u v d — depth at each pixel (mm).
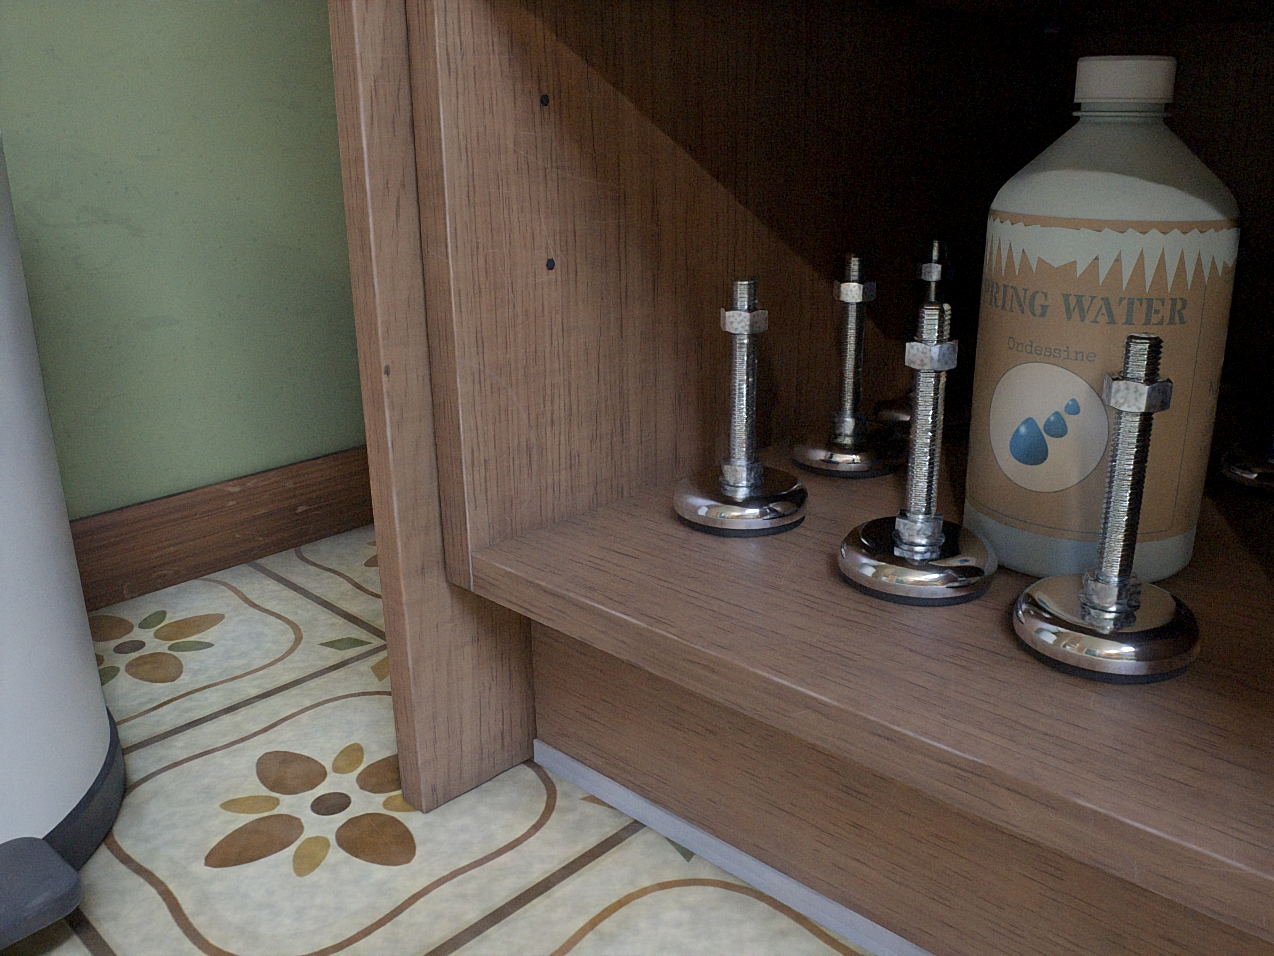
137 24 647
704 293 519
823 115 558
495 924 420
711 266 519
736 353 458
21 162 617
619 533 465
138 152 665
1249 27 669
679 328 512
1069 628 342
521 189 426
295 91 731
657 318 499
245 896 436
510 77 411
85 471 683
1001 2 576
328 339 791
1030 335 389
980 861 361
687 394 526
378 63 392
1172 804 277
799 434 549
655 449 517
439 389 433
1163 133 377
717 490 467
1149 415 332
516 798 500
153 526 712
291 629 667
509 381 443
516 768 523
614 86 450
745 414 466
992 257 405
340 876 448
